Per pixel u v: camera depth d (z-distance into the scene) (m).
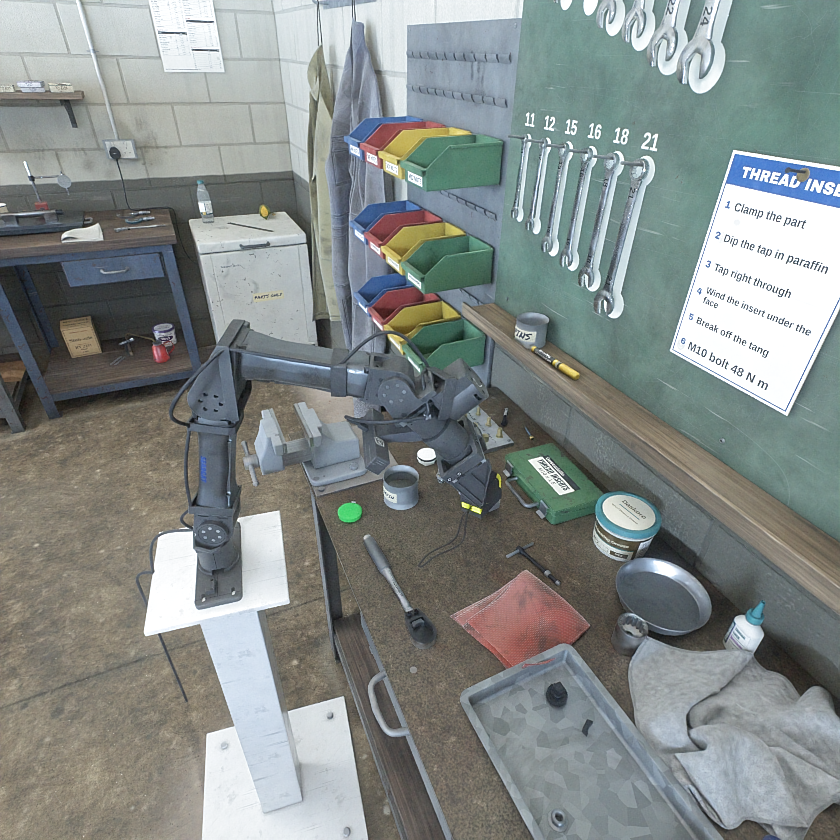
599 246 1.011
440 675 0.838
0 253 2.465
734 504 0.785
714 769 0.685
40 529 2.285
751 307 0.759
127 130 2.917
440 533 1.083
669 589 0.957
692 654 0.868
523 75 1.106
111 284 3.262
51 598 2.004
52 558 2.158
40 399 2.878
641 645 0.850
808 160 0.663
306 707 1.668
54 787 1.504
